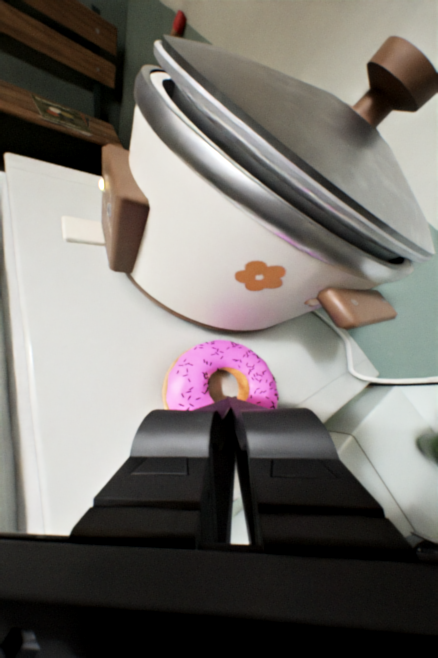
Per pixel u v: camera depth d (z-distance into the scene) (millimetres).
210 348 162
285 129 67
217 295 134
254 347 227
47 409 120
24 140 1171
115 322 169
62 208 210
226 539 50
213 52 78
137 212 109
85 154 1325
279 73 89
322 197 71
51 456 111
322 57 335
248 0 419
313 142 70
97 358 148
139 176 105
